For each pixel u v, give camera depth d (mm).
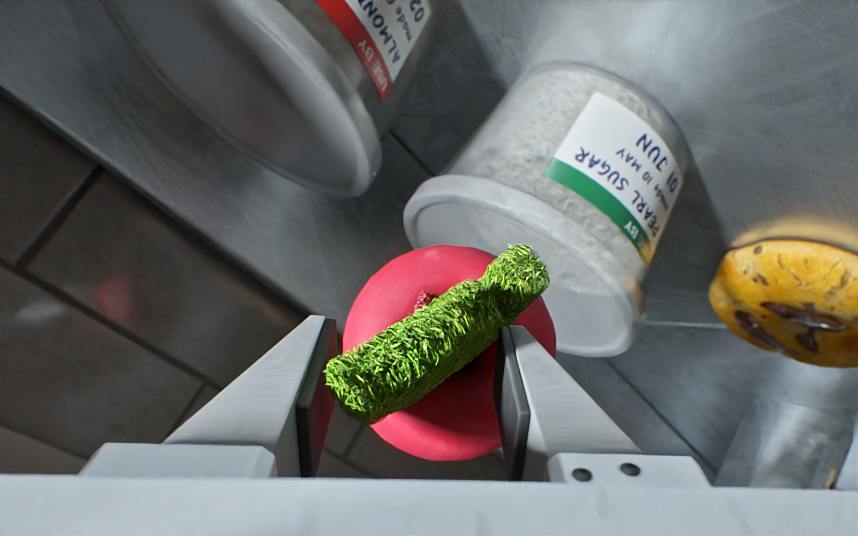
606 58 252
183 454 74
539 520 56
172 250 345
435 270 139
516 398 100
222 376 370
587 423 92
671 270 362
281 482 57
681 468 79
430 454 142
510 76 289
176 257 347
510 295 124
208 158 324
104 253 327
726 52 223
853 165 238
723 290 329
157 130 309
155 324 345
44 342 317
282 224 351
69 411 327
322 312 372
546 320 144
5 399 311
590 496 59
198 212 325
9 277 306
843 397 392
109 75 295
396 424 136
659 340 449
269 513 54
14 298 308
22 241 307
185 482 56
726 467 442
